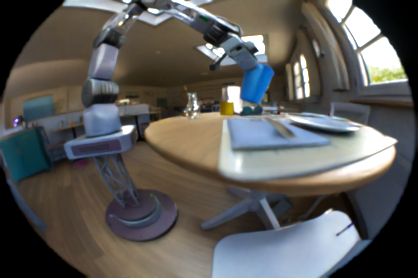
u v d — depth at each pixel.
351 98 0.490
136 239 0.329
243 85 0.244
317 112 1.326
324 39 0.412
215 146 0.123
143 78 4.158
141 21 0.865
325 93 0.994
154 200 0.607
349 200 0.308
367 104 0.294
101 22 0.514
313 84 1.114
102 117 0.365
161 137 0.170
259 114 0.458
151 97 6.242
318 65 0.967
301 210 0.505
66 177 0.727
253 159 0.080
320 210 0.423
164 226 0.479
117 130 0.443
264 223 0.444
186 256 0.287
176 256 0.279
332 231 0.079
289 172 0.056
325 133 0.130
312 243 0.081
